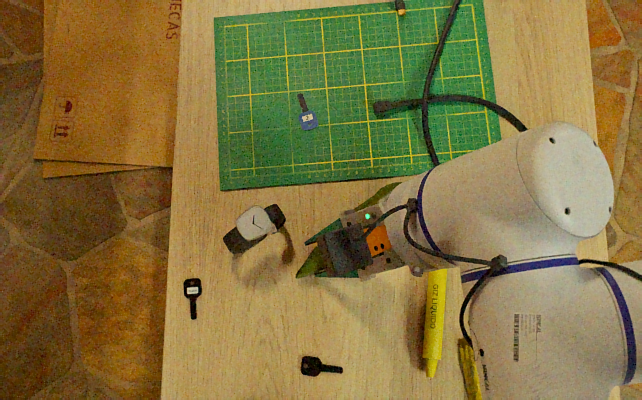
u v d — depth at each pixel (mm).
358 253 685
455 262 651
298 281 882
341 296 875
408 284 873
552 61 928
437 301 845
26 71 1833
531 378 562
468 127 911
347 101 929
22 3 1881
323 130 921
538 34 938
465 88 923
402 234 678
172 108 1769
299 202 905
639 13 1773
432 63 925
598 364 567
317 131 922
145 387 1634
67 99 1790
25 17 1868
